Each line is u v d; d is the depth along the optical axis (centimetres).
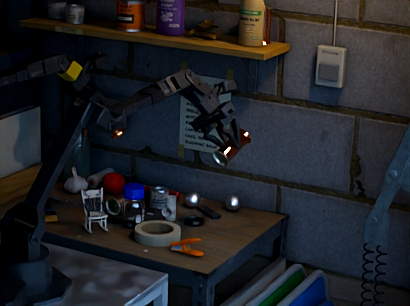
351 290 254.8
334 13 238.2
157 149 273.4
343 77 239.5
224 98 258.8
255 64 251.7
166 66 265.3
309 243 257.5
